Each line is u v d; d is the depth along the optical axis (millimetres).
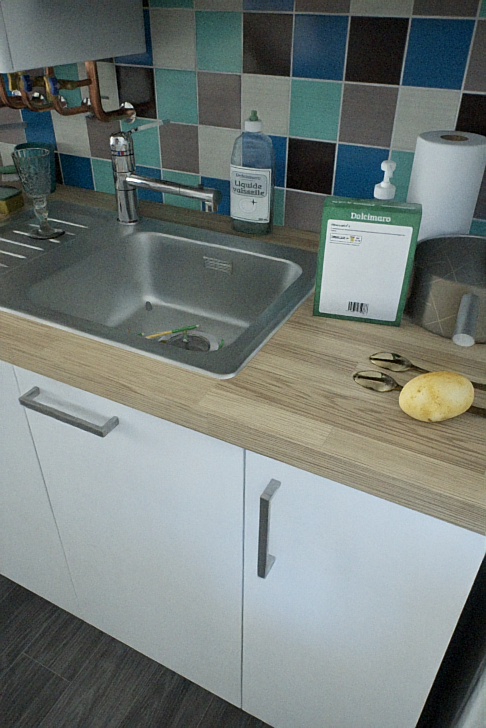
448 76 915
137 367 753
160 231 1157
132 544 973
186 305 1194
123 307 1170
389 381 716
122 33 1061
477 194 907
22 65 886
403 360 755
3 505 1143
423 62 922
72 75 1247
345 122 1027
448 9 870
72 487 970
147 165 1276
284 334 827
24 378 866
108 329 830
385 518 657
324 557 746
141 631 1141
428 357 779
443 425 659
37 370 803
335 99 1014
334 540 719
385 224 766
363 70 969
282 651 920
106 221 1219
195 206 1271
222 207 1239
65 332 826
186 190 1025
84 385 768
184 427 745
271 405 688
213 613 963
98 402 807
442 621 701
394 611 735
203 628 1008
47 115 1336
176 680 1289
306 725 1013
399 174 1029
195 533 863
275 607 863
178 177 1253
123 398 742
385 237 776
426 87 938
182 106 1161
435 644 730
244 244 1103
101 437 849
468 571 638
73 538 1070
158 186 1073
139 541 957
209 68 1094
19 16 858
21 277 973
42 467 984
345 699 904
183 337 1062
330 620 813
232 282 1118
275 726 1074
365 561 712
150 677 1294
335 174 1084
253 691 1043
